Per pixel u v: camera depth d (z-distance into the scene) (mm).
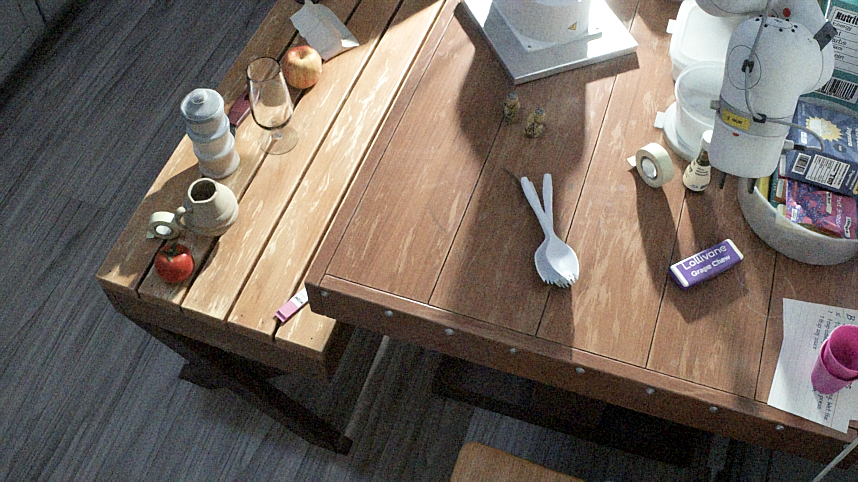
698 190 1096
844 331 905
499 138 1156
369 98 1633
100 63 2383
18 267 1996
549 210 1064
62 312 1927
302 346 1346
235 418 1786
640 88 1209
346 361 1861
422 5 1782
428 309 1011
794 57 757
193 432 1768
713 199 1100
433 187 1110
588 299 1018
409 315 1010
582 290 1025
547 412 1703
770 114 789
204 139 1440
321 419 1716
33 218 2078
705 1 796
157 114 2266
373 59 1692
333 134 1584
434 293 1024
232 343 1439
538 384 1614
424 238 1067
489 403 1763
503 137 1157
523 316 1006
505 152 1143
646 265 1043
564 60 1217
